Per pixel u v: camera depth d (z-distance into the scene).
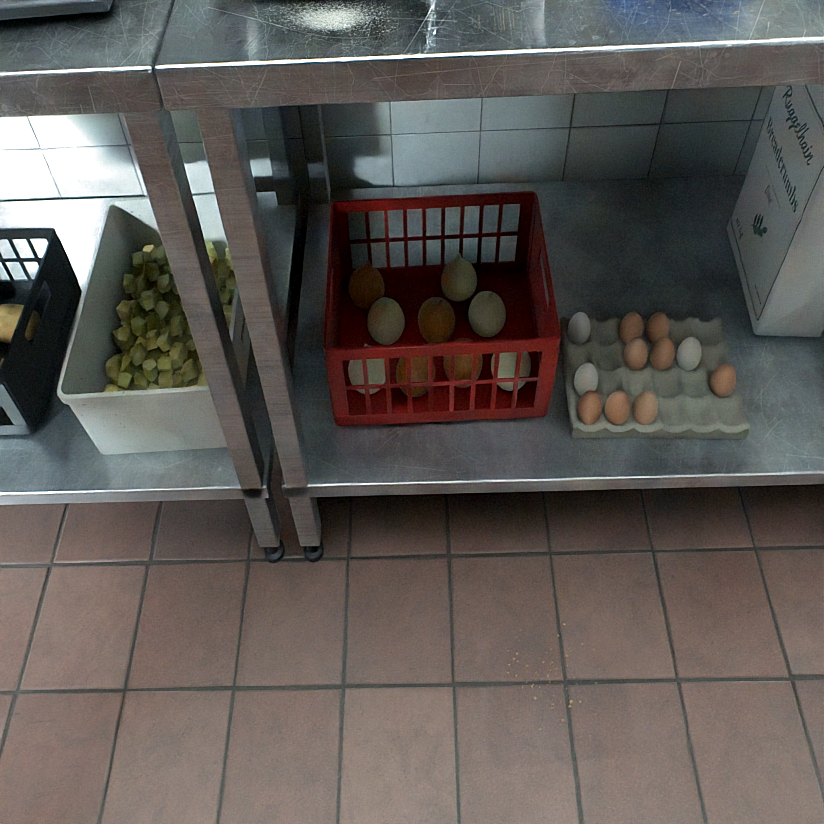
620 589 1.338
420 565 1.378
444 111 1.515
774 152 1.272
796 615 1.299
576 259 1.465
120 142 1.564
